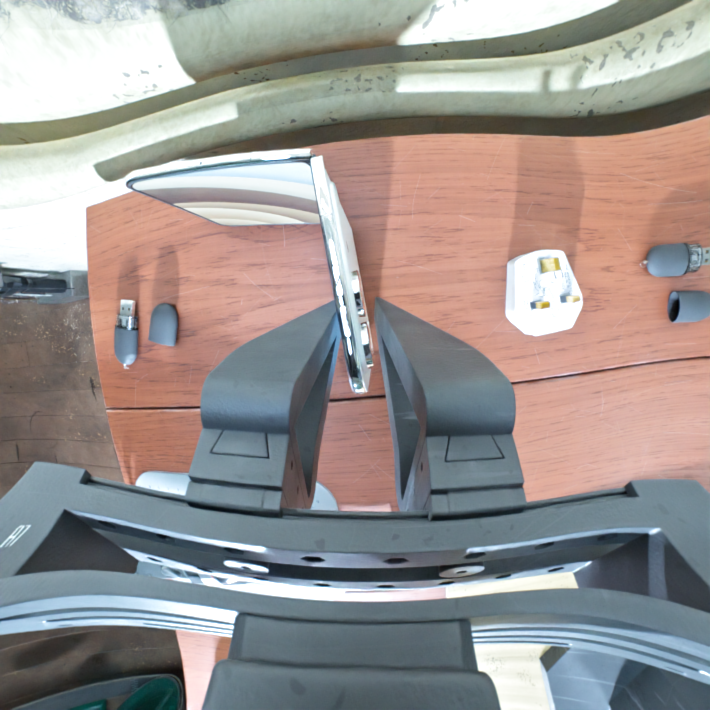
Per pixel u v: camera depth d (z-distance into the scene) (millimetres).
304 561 62
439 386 74
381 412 249
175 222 246
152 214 247
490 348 238
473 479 66
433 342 96
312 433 109
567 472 243
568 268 208
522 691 262
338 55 250
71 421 1141
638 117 368
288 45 155
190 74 164
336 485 259
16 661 1303
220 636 294
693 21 206
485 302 235
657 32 208
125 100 176
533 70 215
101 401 1113
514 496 63
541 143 217
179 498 66
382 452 253
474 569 67
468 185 227
